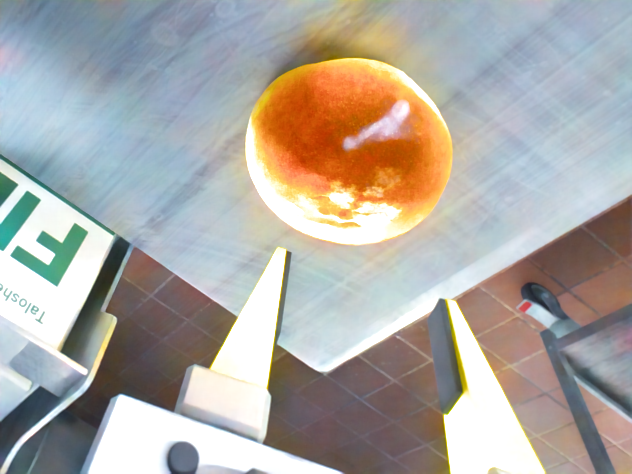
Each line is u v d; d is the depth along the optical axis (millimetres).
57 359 247
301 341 362
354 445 1920
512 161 270
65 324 292
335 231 243
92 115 307
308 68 246
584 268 1382
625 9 227
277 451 106
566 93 248
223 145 299
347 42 257
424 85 260
